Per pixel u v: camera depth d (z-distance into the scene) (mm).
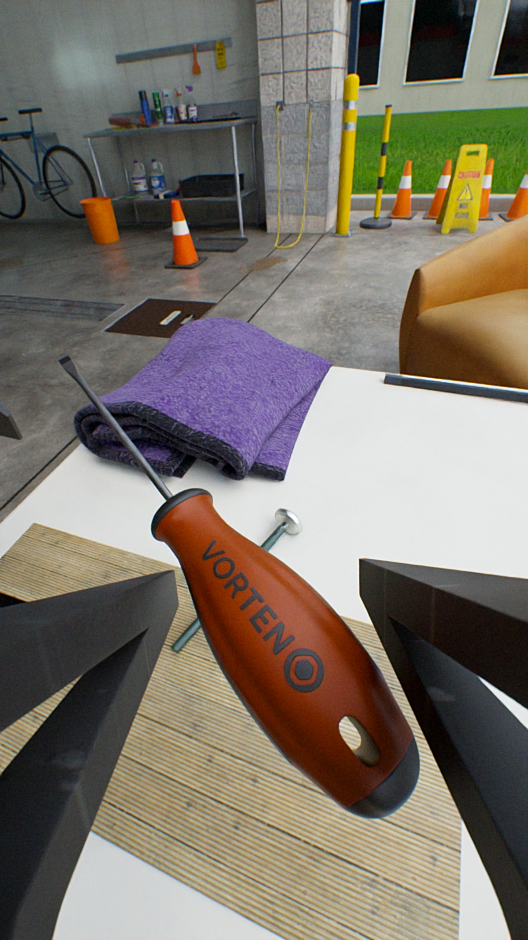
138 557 355
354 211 4356
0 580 347
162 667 284
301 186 3589
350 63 3253
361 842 210
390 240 3480
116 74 3812
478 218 3769
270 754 242
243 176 3933
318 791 227
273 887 200
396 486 395
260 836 215
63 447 1681
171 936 191
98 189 4648
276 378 461
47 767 58
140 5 3403
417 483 396
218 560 87
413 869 201
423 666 69
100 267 3521
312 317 2434
